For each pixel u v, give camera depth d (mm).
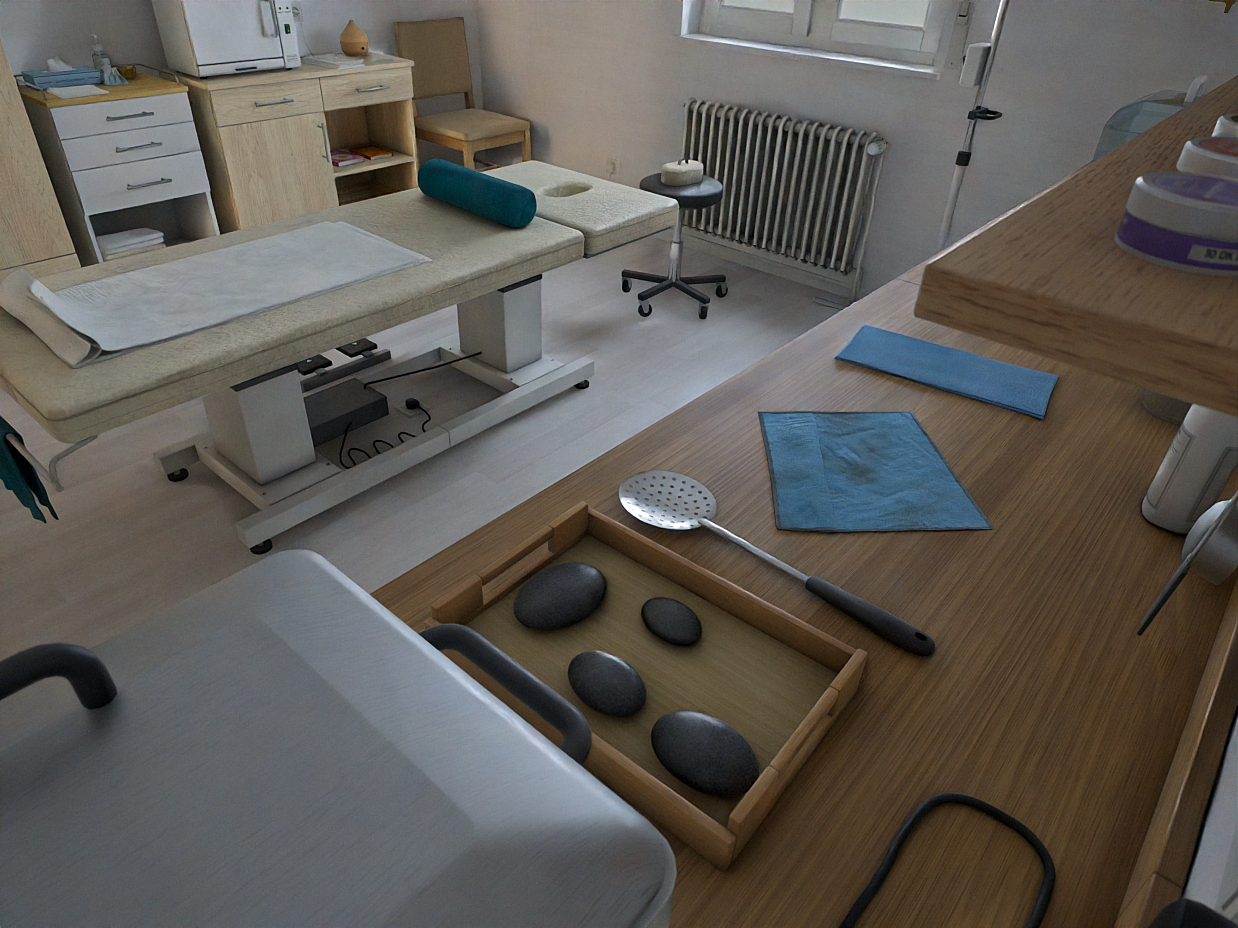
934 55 3161
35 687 392
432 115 4274
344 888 308
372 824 329
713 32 3731
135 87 3092
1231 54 2491
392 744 361
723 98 3689
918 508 874
